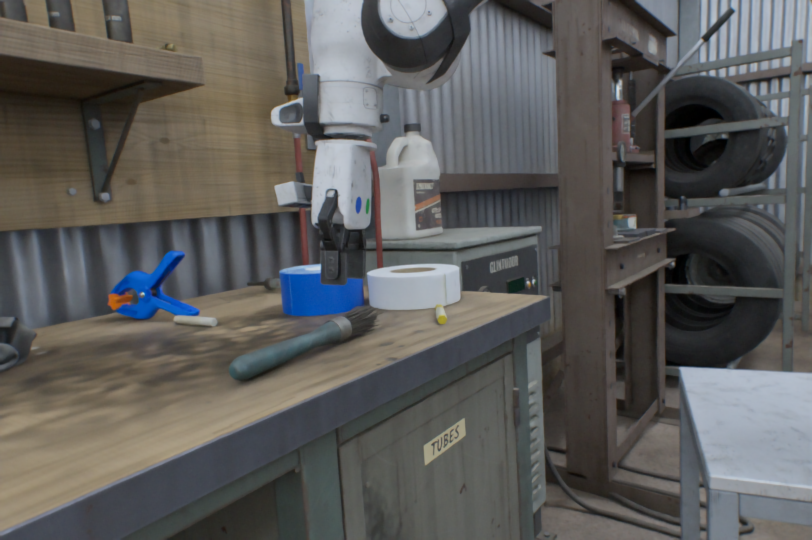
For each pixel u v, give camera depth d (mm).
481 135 2340
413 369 645
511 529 927
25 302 1051
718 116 3206
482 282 1424
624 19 1922
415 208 1461
